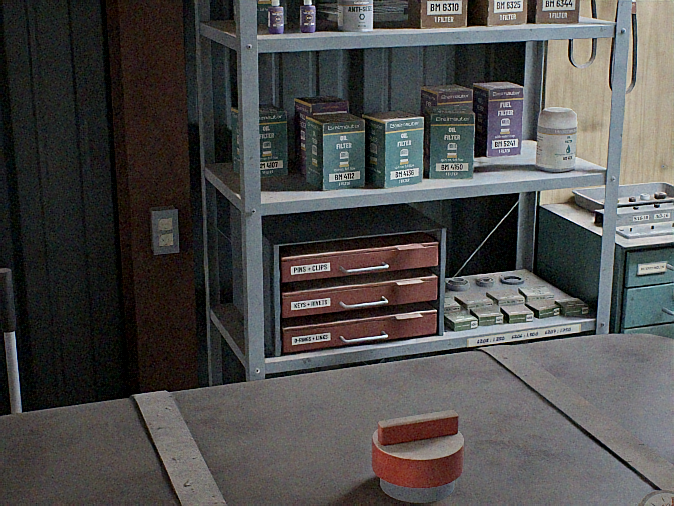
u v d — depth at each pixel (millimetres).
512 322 2736
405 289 2597
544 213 3091
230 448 1188
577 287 2964
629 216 2891
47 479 1125
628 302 2784
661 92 3118
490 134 2816
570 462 1157
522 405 1288
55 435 1219
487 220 3309
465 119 2572
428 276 2614
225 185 2559
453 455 1071
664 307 2824
